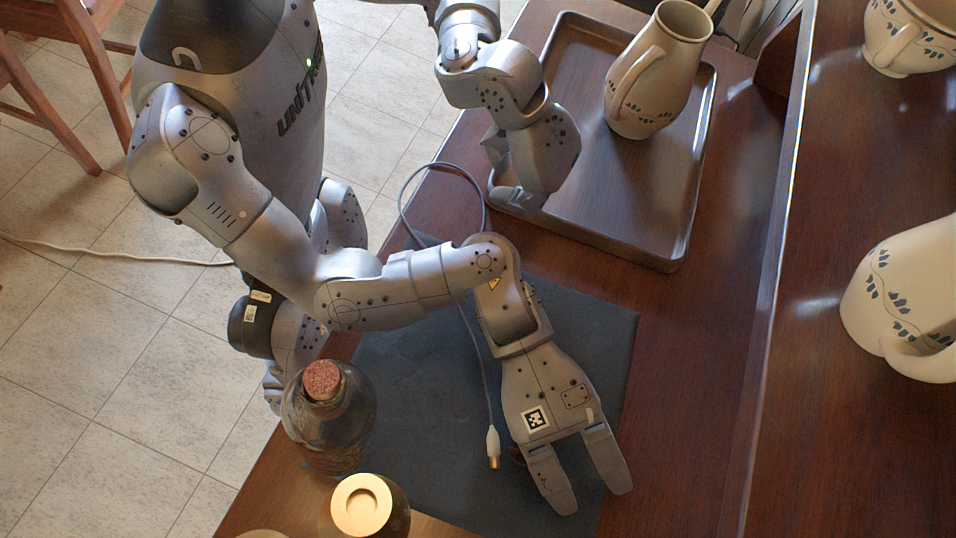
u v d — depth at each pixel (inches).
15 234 61.34
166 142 17.72
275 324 32.67
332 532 21.26
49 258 60.75
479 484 23.23
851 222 14.32
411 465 23.14
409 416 24.04
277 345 32.83
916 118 16.69
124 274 61.31
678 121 34.34
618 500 23.85
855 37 18.07
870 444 11.56
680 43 27.31
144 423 54.88
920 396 12.29
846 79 16.98
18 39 73.29
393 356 25.11
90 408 54.69
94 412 54.58
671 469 24.82
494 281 20.75
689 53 27.79
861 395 12.06
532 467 21.02
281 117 21.65
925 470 11.49
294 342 32.96
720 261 30.42
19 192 63.63
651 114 30.33
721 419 26.27
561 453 24.35
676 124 34.19
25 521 49.59
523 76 20.35
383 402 24.12
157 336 58.88
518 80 20.22
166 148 17.69
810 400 11.81
